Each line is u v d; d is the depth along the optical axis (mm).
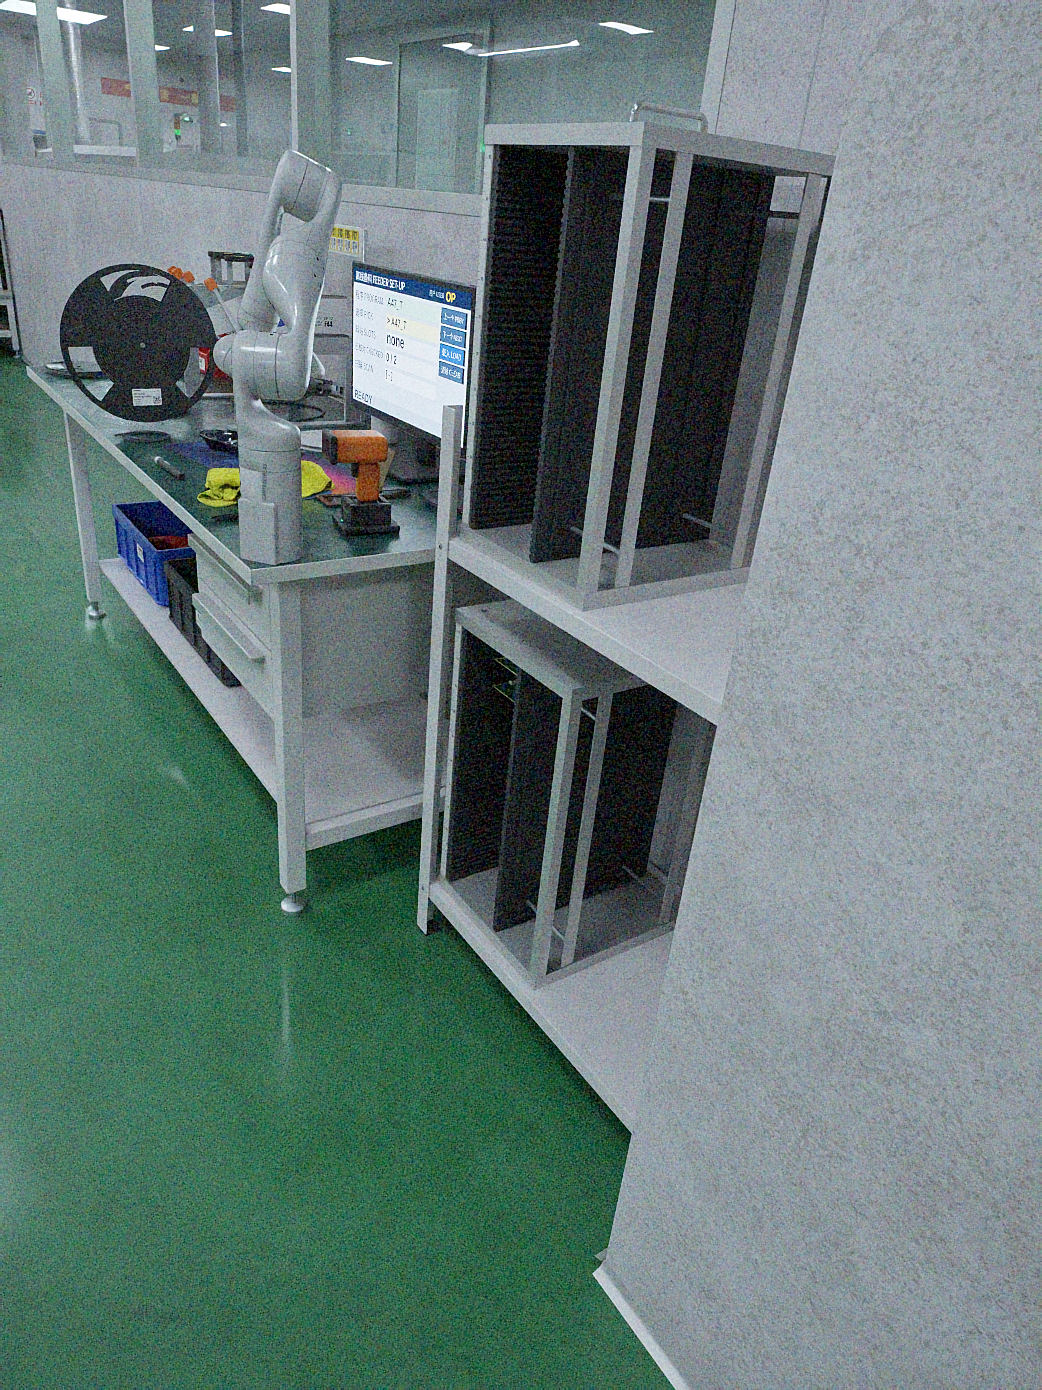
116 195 4172
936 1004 762
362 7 5011
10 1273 1219
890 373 689
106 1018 1599
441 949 1820
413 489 1919
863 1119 851
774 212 1234
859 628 754
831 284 715
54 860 1951
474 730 1642
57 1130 1405
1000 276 613
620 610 1285
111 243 4389
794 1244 960
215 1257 1260
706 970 992
